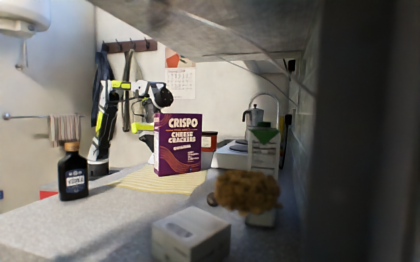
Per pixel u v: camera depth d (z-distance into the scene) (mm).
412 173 92
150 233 400
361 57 123
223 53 699
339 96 128
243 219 461
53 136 1750
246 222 440
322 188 136
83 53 2084
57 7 1824
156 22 463
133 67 1970
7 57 1513
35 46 1679
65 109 1940
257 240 387
